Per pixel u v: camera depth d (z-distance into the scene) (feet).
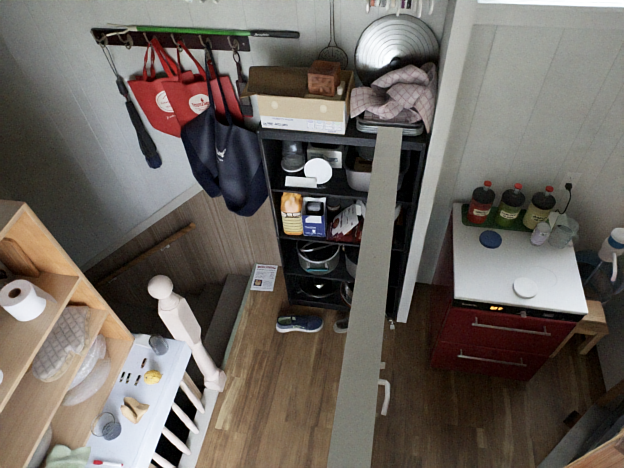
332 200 8.149
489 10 5.289
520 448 7.708
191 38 6.262
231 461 7.801
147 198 9.357
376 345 1.768
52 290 5.392
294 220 7.566
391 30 5.612
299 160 6.969
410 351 8.928
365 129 5.848
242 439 8.023
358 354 1.748
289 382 8.646
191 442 7.977
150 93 6.929
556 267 6.691
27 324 5.108
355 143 5.962
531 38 5.483
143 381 6.529
